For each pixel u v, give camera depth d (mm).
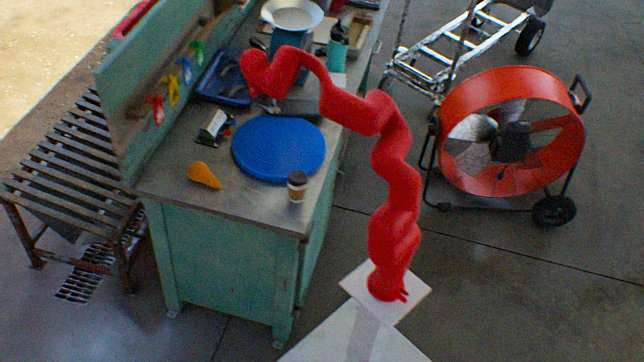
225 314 2437
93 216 2208
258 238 1893
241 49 2361
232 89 2143
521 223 2920
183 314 2423
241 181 1857
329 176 2141
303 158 1892
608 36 4233
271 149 1896
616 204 3064
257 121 2008
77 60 3550
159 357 2288
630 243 2886
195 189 1818
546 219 2870
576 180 3166
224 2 2093
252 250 1953
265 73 1444
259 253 1955
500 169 3002
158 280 2526
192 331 2373
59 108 3239
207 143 1961
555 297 2629
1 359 2235
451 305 2555
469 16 2936
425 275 2654
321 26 2515
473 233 2850
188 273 2181
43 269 2522
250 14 2547
